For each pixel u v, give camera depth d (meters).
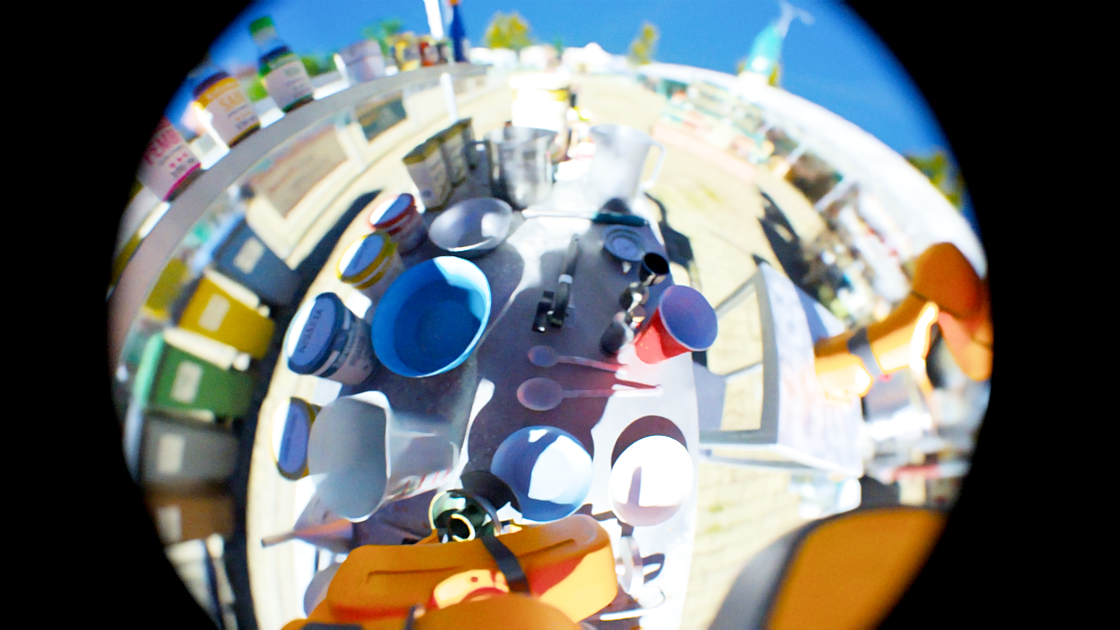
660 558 0.171
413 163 0.306
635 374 0.281
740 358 1.139
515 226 0.398
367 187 2.048
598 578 0.079
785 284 0.380
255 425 0.739
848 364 0.202
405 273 0.260
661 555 0.173
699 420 0.752
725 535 0.675
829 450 0.199
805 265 1.739
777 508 0.688
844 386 0.209
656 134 2.833
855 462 0.171
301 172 1.399
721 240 1.671
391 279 0.285
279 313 1.176
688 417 0.254
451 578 0.065
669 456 0.228
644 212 0.443
